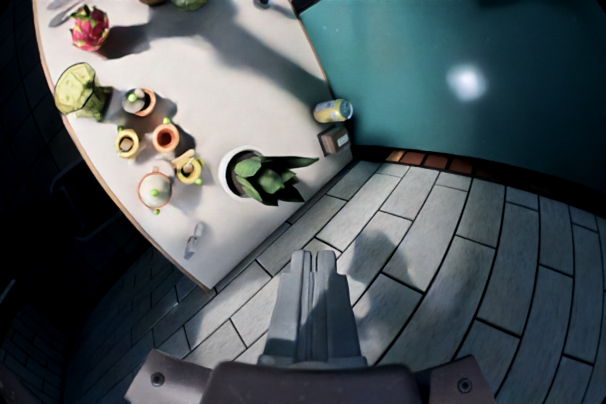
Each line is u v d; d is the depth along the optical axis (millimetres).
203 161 423
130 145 289
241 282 492
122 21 185
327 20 445
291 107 528
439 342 212
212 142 424
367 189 576
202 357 338
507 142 312
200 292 519
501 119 295
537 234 215
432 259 326
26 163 358
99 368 334
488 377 125
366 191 571
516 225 261
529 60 149
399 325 267
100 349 422
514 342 134
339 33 459
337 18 420
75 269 712
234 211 503
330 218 548
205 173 433
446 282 279
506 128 296
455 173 455
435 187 459
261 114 481
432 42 307
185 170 377
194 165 383
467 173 428
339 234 488
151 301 570
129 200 330
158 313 504
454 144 451
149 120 319
